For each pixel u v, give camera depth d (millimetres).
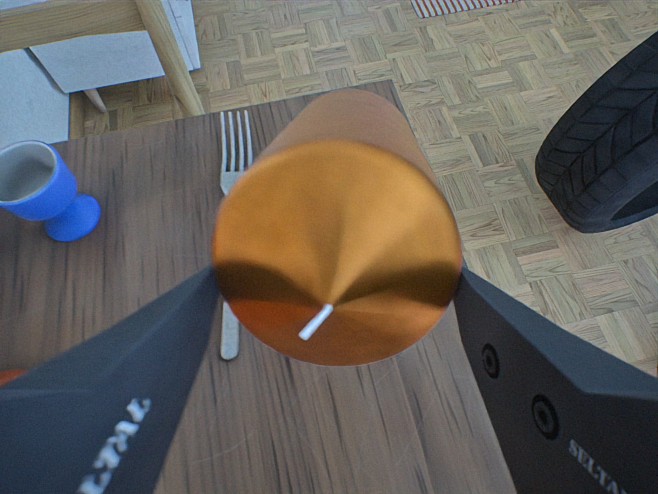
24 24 531
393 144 116
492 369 101
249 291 115
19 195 299
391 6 1541
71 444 69
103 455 77
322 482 253
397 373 279
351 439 263
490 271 1108
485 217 1175
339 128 118
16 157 290
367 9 1536
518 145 1275
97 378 75
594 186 830
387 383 276
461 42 1460
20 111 1019
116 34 1108
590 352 82
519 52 1436
